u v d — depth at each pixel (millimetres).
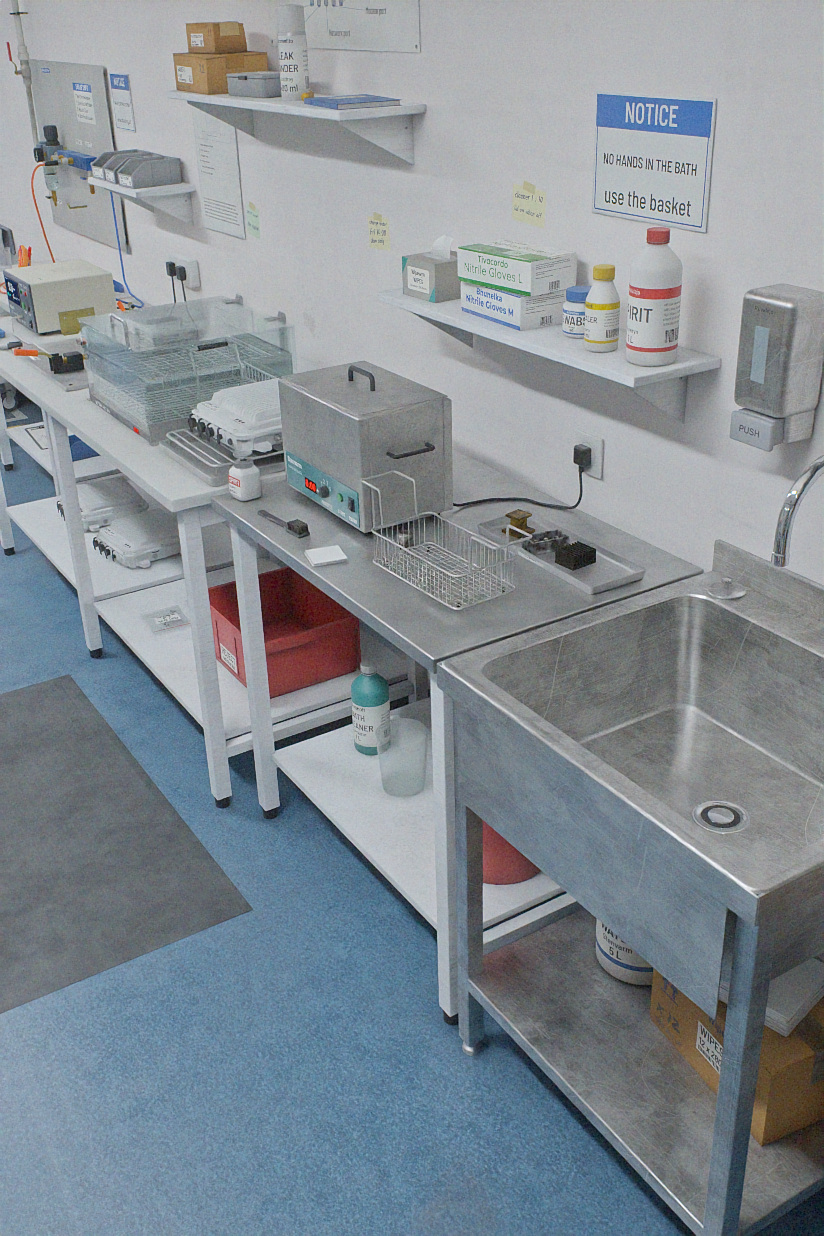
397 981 2552
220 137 3601
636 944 1728
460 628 2110
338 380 2563
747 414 1995
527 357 2619
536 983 2257
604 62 2195
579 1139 2191
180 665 3398
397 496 2461
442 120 2656
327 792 2836
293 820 3059
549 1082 2306
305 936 2682
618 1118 1985
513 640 2058
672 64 2062
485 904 2473
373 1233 2040
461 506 2606
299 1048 2400
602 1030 2151
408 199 2850
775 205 1956
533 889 2509
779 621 2090
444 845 2234
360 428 2356
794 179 1912
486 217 2613
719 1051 1982
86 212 4766
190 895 2810
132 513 4326
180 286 4191
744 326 1951
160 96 3909
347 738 3038
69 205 4702
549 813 1835
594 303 2154
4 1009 2517
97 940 2688
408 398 2434
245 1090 2313
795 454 2056
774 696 2093
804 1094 1923
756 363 1949
